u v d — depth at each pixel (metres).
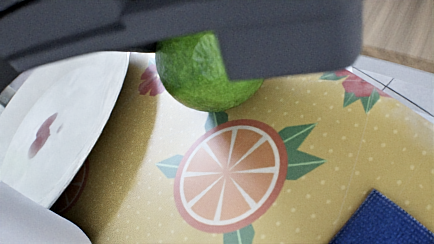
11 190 0.124
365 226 0.106
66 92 0.279
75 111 0.248
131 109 0.220
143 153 0.188
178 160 0.172
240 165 0.151
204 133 0.174
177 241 0.143
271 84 0.171
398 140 0.120
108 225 0.168
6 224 0.105
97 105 0.235
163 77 0.147
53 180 0.209
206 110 0.155
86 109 0.240
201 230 0.141
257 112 0.165
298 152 0.141
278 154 0.145
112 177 0.189
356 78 0.148
